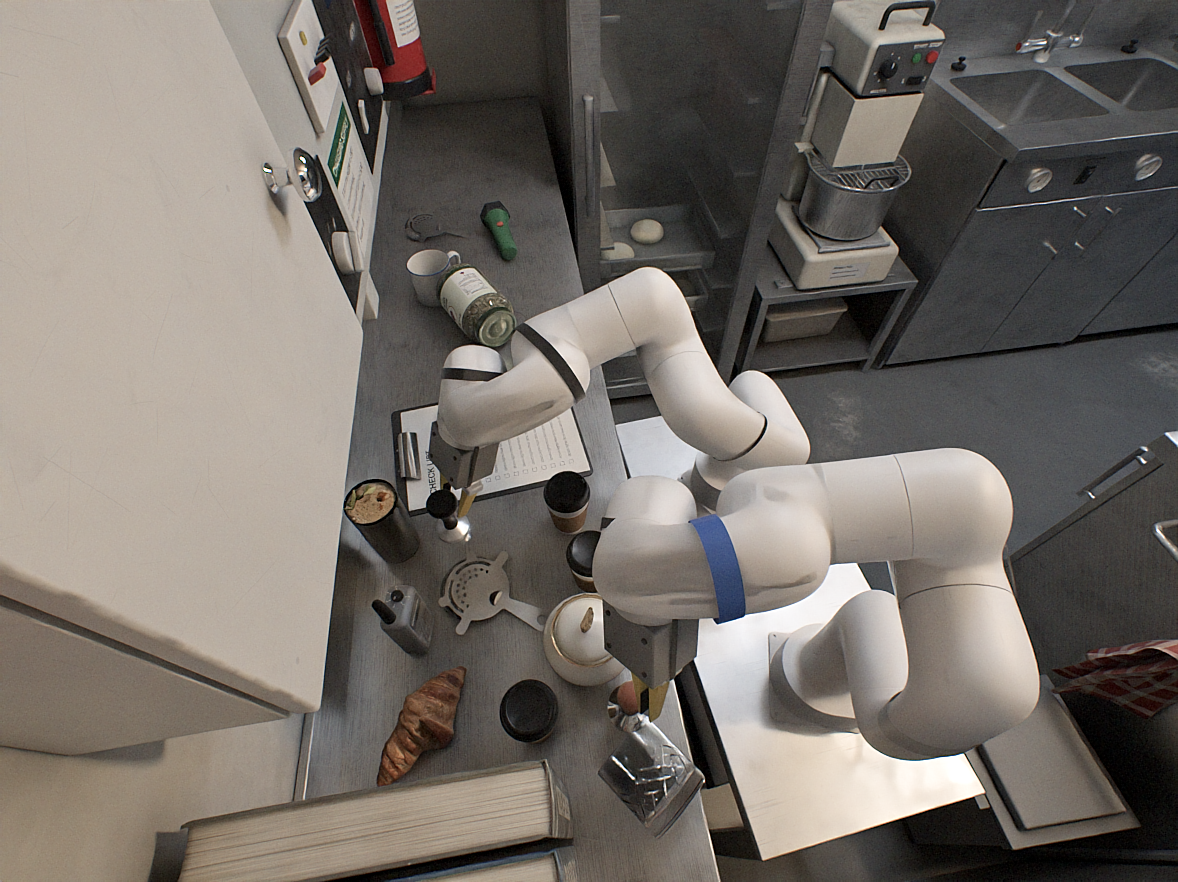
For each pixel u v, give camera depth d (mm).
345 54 861
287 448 355
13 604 187
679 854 620
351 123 848
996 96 1860
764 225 1593
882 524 382
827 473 409
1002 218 1720
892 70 1433
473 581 791
